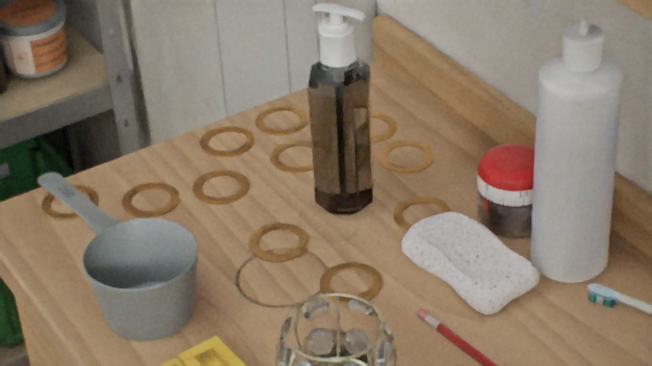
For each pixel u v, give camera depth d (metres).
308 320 1.108
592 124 1.038
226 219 1.220
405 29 1.372
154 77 2.047
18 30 2.009
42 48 2.040
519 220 1.165
